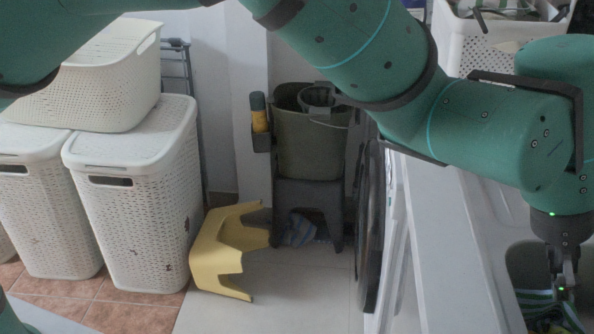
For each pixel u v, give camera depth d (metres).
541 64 0.501
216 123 1.921
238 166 1.935
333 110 1.637
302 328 1.669
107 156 1.444
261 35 1.616
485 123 0.484
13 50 0.310
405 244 0.977
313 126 1.644
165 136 1.540
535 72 0.506
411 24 0.466
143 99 1.572
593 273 0.772
